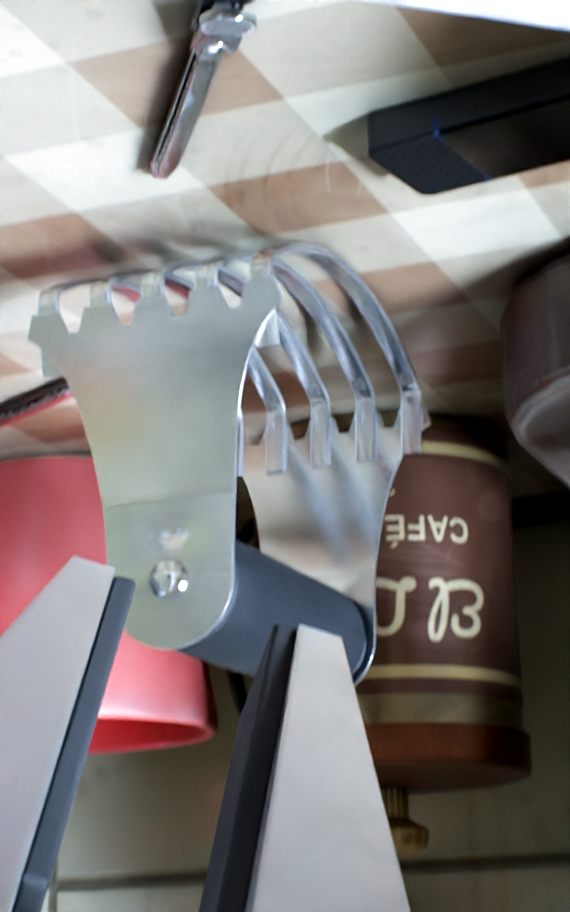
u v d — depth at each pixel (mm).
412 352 607
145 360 482
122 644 677
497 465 680
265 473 597
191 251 522
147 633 472
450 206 496
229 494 472
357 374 586
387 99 437
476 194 490
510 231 513
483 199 493
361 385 590
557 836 751
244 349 473
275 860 137
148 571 476
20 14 396
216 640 477
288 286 544
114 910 814
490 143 436
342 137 456
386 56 417
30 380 624
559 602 772
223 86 429
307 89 431
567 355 511
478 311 572
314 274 540
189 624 469
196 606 469
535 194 490
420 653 641
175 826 813
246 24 380
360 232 512
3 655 147
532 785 759
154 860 813
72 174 472
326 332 570
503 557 672
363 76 426
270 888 135
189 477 476
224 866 140
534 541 782
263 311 472
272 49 413
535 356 524
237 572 474
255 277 474
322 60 418
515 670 666
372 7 397
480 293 558
